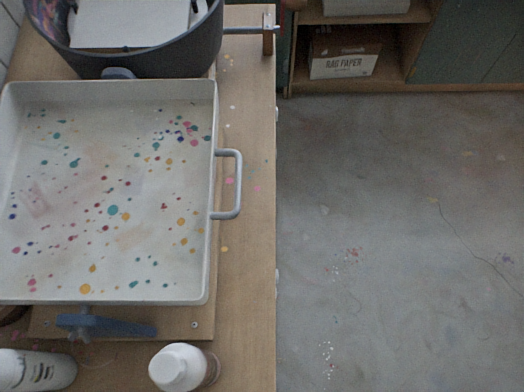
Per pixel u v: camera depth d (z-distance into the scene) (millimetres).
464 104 1639
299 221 1485
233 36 597
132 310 442
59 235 386
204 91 418
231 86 565
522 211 1468
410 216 1477
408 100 1655
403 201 1499
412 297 1373
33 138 426
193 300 325
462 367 1290
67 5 522
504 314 1343
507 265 1400
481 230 1448
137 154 414
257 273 469
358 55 1474
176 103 434
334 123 1629
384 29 1662
